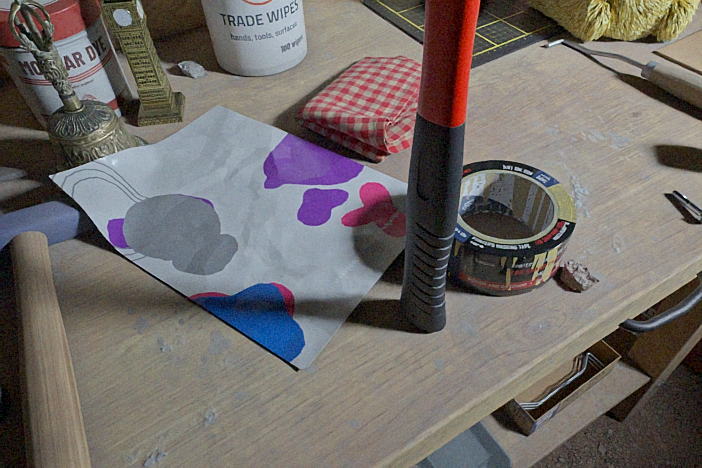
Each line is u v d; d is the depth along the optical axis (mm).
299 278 430
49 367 358
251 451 339
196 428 351
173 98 598
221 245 458
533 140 542
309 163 528
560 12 674
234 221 477
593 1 630
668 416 1242
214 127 577
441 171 279
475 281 406
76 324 411
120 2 499
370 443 340
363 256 443
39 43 441
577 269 414
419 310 377
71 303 425
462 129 264
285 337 393
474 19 224
